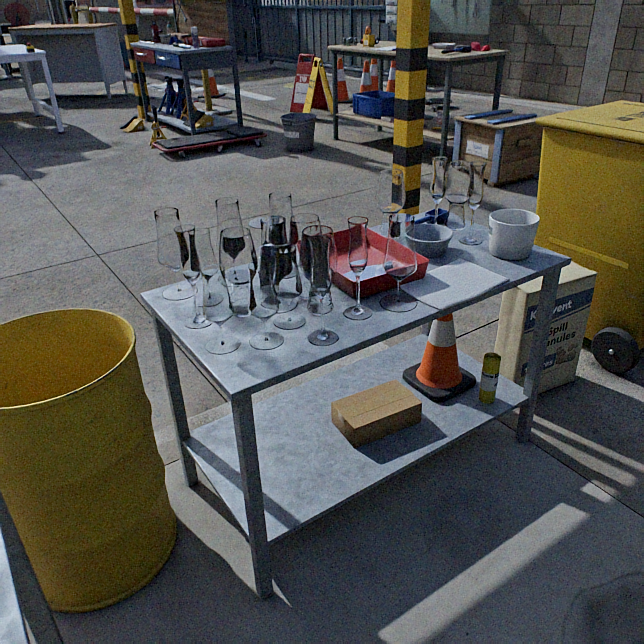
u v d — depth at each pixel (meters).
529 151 4.039
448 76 4.106
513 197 3.852
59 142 5.727
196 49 5.225
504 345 1.922
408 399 1.616
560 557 1.443
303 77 6.577
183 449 1.616
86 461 1.177
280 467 1.499
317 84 6.689
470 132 4.101
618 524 1.525
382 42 5.260
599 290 2.085
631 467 1.700
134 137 5.827
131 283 2.886
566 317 1.884
